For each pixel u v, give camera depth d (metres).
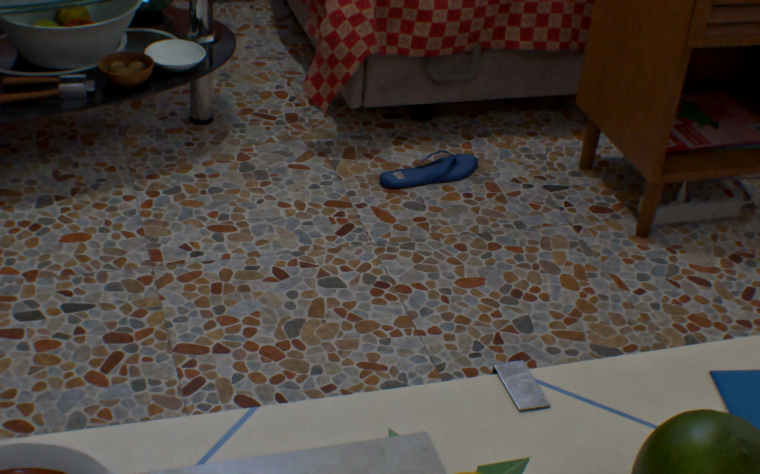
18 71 2.198
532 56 2.466
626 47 2.165
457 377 1.845
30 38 2.140
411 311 1.982
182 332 1.885
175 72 2.241
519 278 2.089
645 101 2.119
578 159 2.480
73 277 1.985
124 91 2.160
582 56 2.503
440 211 2.259
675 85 2.019
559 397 0.681
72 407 1.714
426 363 1.868
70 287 1.961
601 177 2.422
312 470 0.613
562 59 2.493
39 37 2.132
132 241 2.091
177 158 2.350
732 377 0.705
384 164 2.395
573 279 2.100
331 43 2.246
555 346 1.931
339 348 1.883
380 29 2.293
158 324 1.897
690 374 0.707
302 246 2.120
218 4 3.035
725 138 2.250
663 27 2.031
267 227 2.164
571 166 2.452
